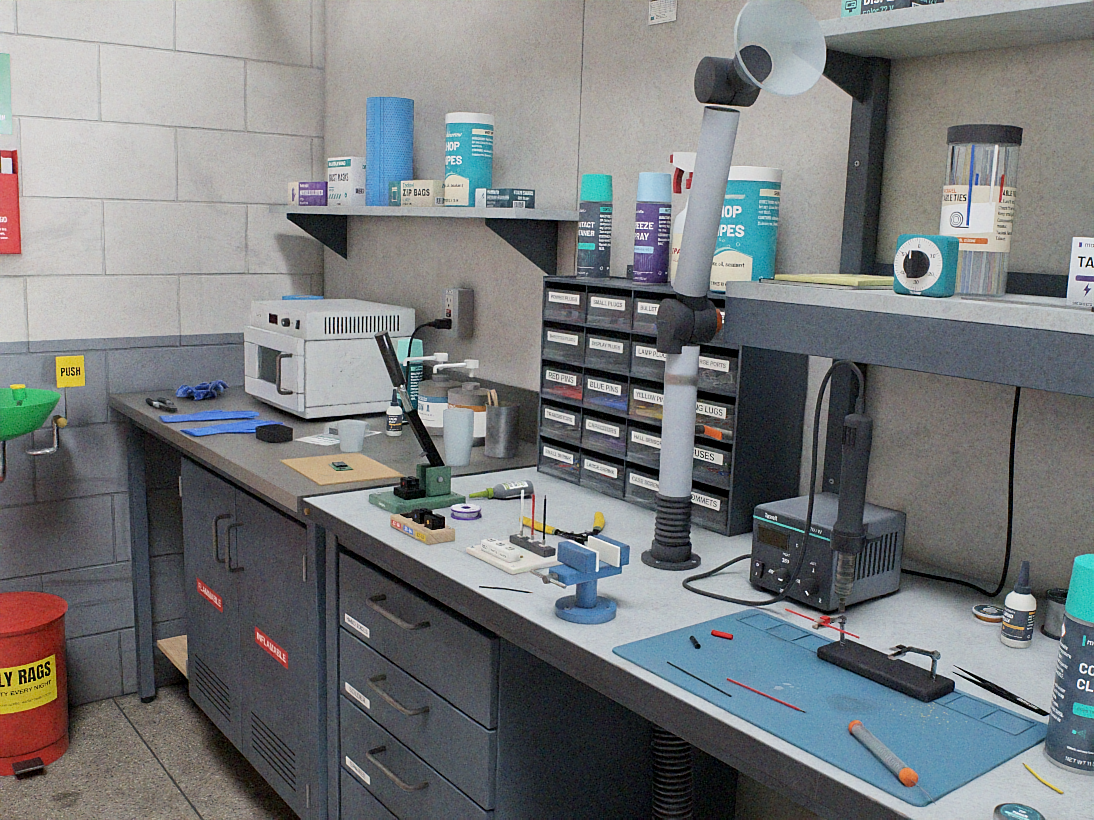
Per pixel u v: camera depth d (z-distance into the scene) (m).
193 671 2.581
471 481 2.020
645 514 1.829
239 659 2.309
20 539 2.795
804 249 1.749
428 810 1.668
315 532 1.916
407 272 2.801
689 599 1.415
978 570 1.539
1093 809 0.908
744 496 1.713
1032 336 1.138
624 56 2.060
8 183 2.584
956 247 1.263
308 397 2.516
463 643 1.538
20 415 2.441
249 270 3.065
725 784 1.852
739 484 1.701
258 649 2.208
